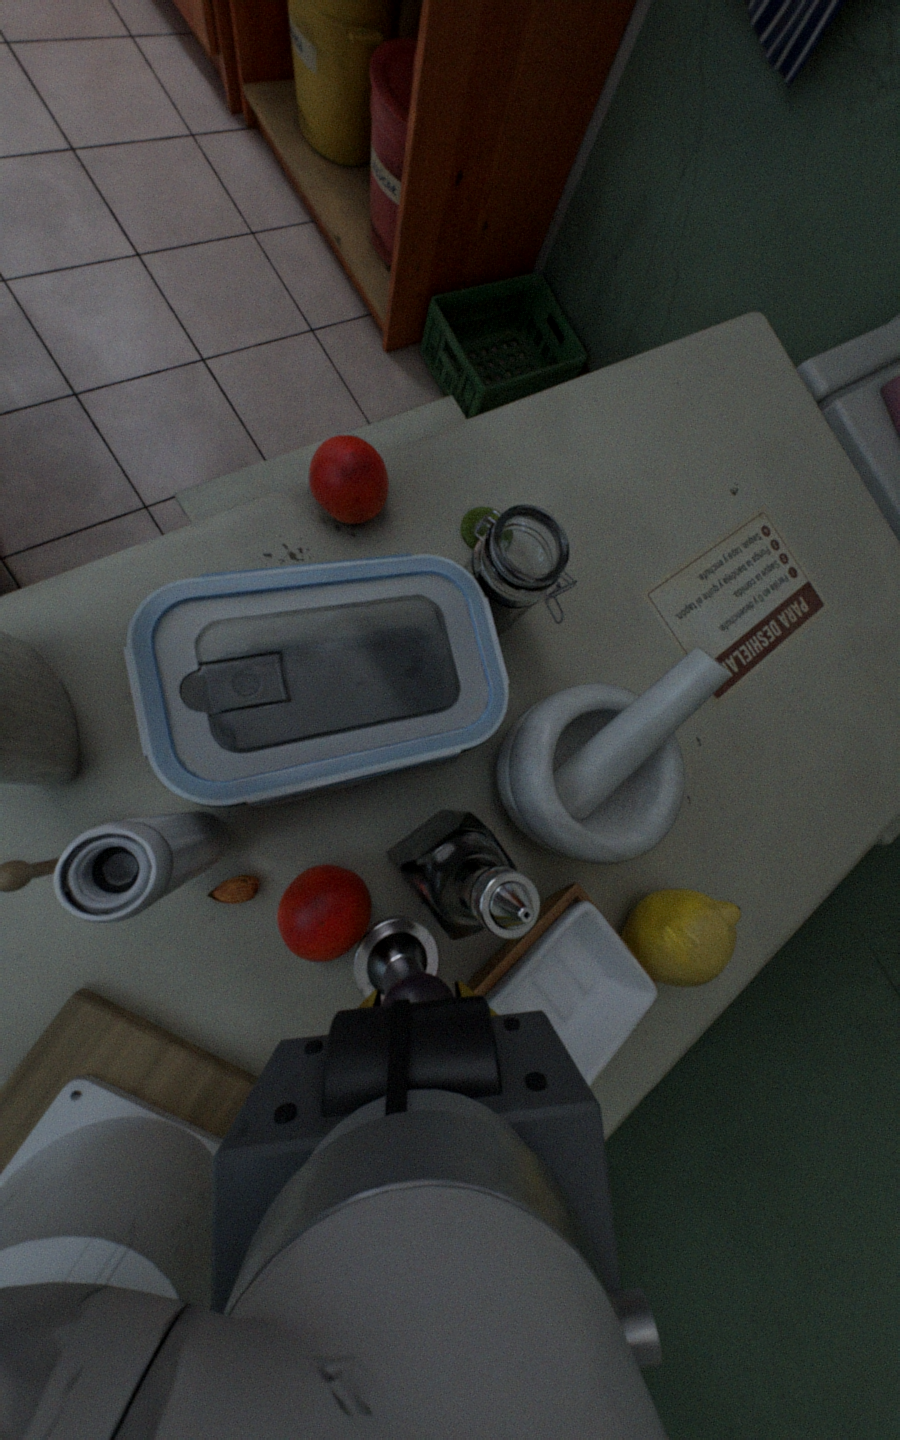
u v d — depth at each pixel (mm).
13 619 280
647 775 309
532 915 176
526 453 399
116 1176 211
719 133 920
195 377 1198
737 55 849
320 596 253
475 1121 98
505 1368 56
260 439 1221
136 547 307
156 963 274
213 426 1192
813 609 464
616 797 327
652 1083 347
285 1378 51
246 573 243
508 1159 91
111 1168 214
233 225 1290
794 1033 486
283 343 1278
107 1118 244
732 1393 302
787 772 425
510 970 294
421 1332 58
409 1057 128
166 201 1248
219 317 1240
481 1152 90
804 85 805
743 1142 424
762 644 439
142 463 1132
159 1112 252
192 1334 54
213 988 279
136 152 1245
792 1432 277
